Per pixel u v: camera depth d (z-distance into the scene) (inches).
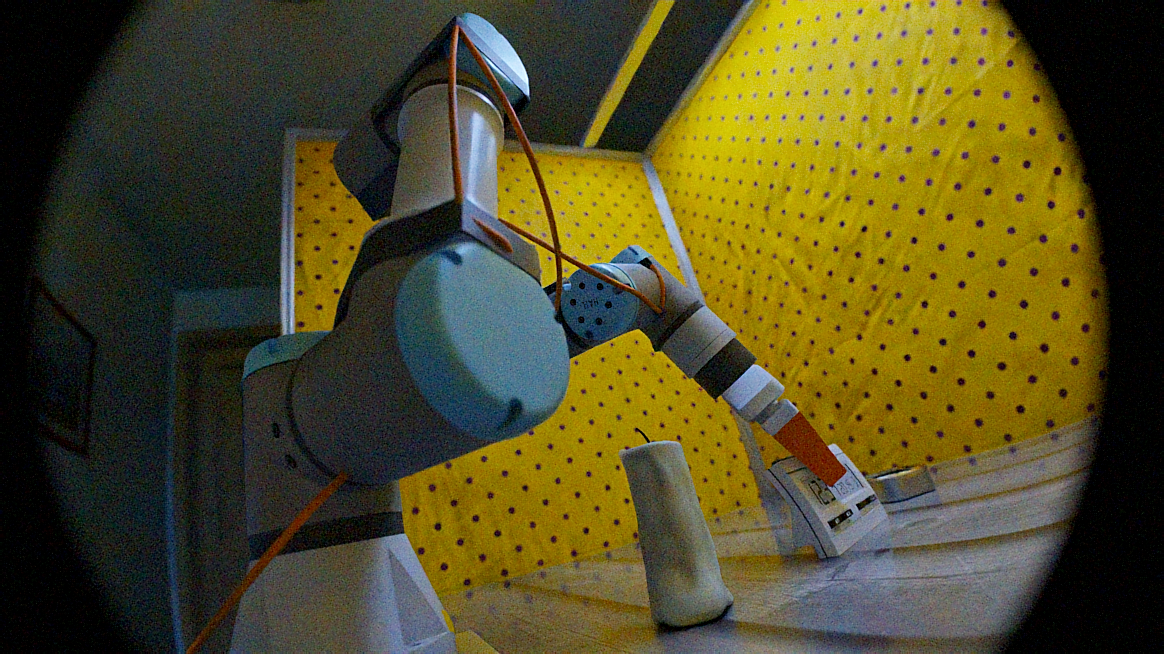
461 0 53.10
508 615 17.27
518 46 60.94
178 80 51.20
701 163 43.67
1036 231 20.46
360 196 15.43
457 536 29.70
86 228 54.93
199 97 54.41
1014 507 10.84
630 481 12.28
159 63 48.15
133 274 70.69
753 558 16.42
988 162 22.29
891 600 8.20
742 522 27.85
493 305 7.91
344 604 8.52
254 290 96.25
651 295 15.93
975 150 22.83
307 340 10.70
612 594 16.75
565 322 15.93
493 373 7.23
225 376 90.94
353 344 7.85
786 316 36.24
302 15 49.39
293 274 32.90
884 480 18.76
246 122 60.22
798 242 34.65
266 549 9.05
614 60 66.52
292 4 47.84
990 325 23.09
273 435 9.40
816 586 10.77
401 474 9.15
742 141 38.78
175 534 73.21
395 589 9.62
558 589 20.75
